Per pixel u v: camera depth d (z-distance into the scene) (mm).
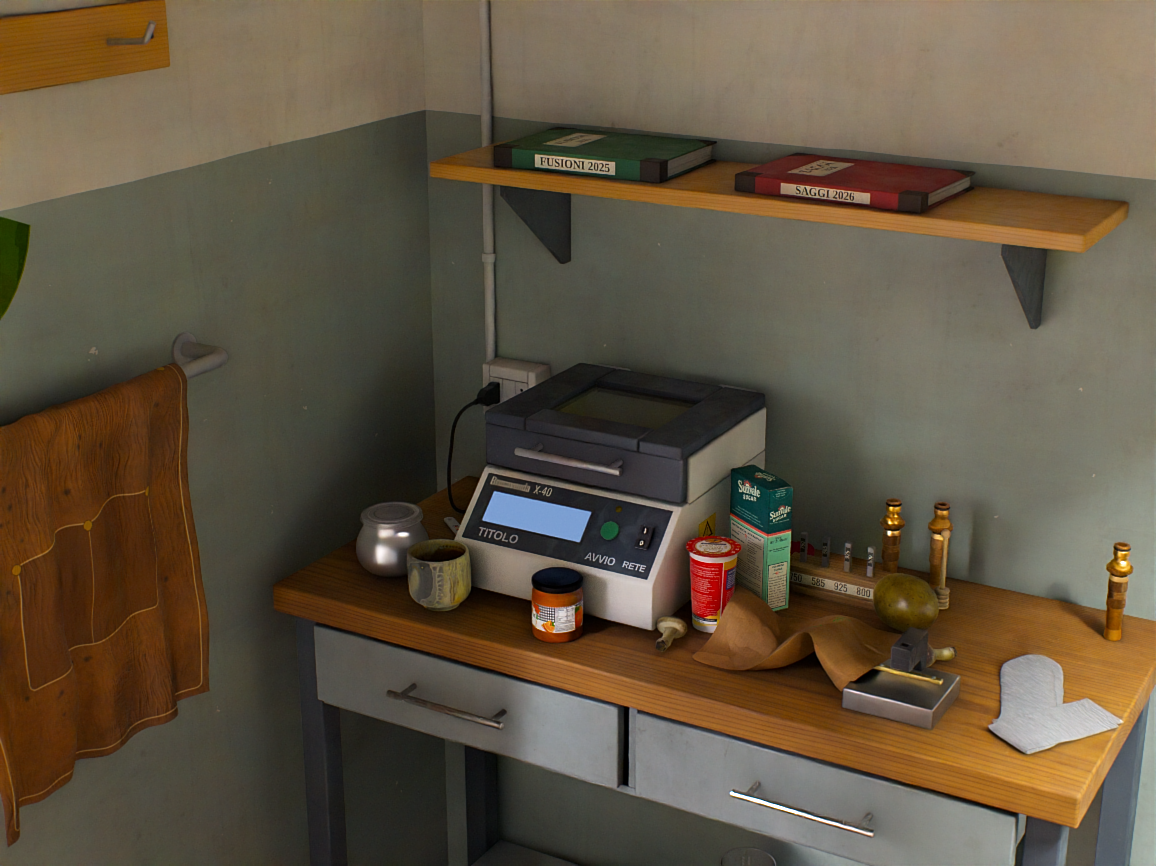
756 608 2184
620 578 2189
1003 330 2254
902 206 2065
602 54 2431
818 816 1974
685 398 2379
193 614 2188
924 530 2394
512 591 2282
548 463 2290
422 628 2239
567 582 2168
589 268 2544
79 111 2005
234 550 2384
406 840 2908
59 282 2021
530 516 2281
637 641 2190
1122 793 2278
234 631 2413
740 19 2312
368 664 2312
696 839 2752
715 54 2345
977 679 2092
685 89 2382
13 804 1967
